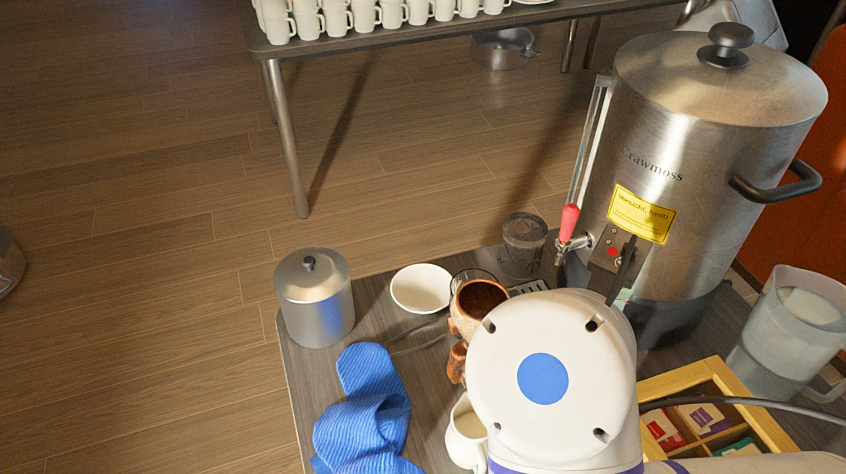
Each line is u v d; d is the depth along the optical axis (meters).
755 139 0.597
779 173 0.658
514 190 2.363
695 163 0.632
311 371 0.852
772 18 1.879
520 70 3.164
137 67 3.167
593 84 3.048
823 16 2.677
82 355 1.744
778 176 0.663
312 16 1.667
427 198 2.321
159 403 1.624
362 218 2.226
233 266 2.029
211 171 2.450
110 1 3.890
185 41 3.421
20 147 2.578
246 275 1.997
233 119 2.765
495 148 2.592
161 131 2.683
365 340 0.895
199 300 1.911
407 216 2.237
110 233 2.154
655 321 0.825
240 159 2.517
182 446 1.529
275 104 1.850
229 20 3.660
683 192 0.662
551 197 2.330
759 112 0.593
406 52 3.326
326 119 2.770
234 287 1.955
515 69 3.173
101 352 1.753
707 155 0.620
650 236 0.723
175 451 1.519
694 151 0.623
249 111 2.822
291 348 0.883
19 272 1.946
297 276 0.821
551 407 0.309
